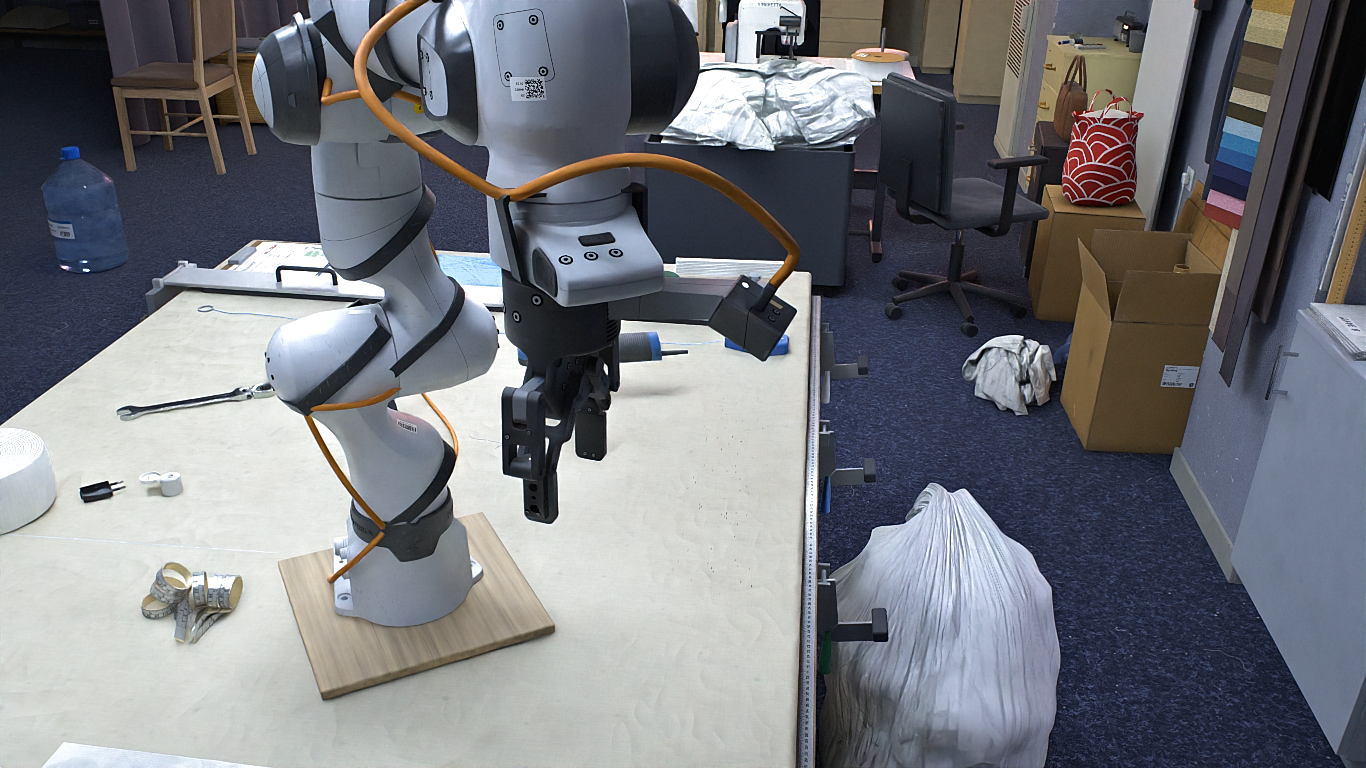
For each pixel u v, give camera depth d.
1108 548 3.051
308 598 1.424
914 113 4.043
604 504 1.659
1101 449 3.518
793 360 2.110
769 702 1.295
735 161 4.371
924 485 3.320
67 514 1.607
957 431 3.618
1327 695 2.329
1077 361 3.642
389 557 1.351
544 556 1.540
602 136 0.654
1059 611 2.803
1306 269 2.628
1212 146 4.133
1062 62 5.247
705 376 2.042
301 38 0.996
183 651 1.352
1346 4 2.430
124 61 6.097
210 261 4.825
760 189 4.409
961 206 4.177
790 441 1.838
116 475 1.703
